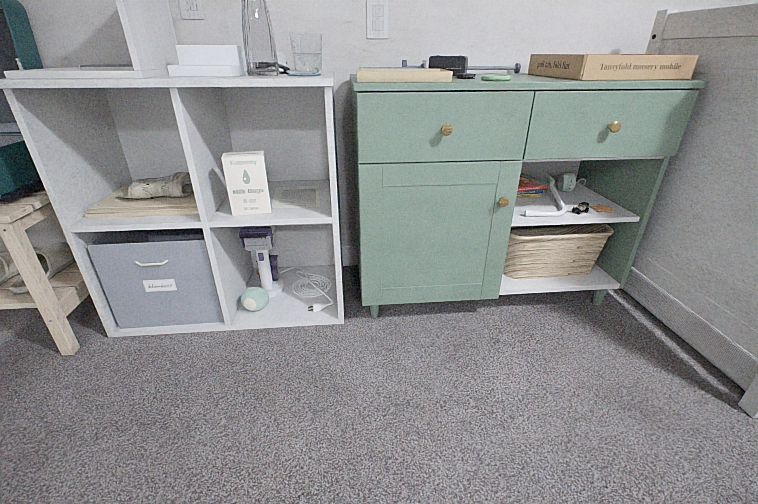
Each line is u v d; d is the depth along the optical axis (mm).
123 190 1250
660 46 1196
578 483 814
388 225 1102
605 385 1052
